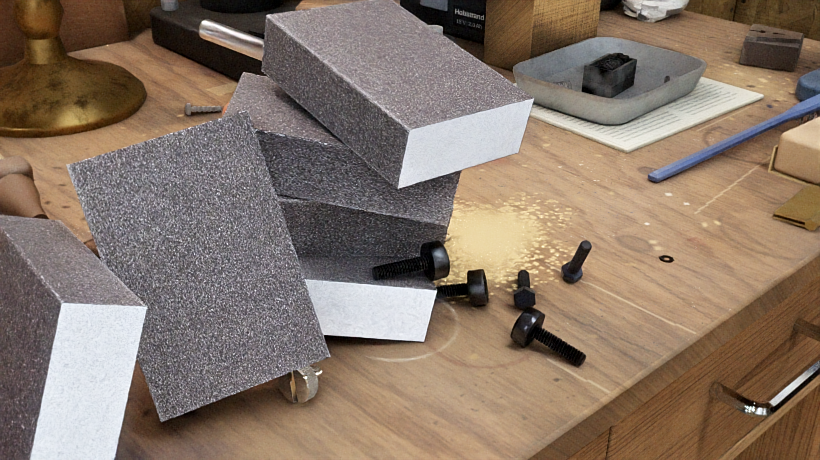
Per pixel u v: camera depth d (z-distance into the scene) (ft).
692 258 1.574
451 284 1.427
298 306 1.164
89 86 2.074
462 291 1.417
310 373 1.198
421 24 1.373
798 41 2.458
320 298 1.276
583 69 2.393
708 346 1.409
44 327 0.951
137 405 1.208
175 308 1.121
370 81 1.201
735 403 1.716
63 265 1.035
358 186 1.261
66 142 1.967
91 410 0.967
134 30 2.725
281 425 1.177
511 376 1.275
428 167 1.186
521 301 1.410
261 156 1.138
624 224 1.679
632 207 1.741
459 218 1.685
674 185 1.829
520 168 1.889
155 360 1.119
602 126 2.074
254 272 1.145
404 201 1.272
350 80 1.193
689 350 1.365
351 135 1.219
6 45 2.389
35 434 0.940
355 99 1.190
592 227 1.667
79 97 2.034
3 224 1.139
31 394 0.961
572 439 1.205
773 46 2.451
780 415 2.110
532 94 2.167
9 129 1.972
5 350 1.053
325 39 1.275
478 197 1.767
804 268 1.577
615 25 2.837
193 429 1.168
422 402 1.222
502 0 2.375
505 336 1.360
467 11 2.618
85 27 2.516
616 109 2.038
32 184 1.628
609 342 1.351
